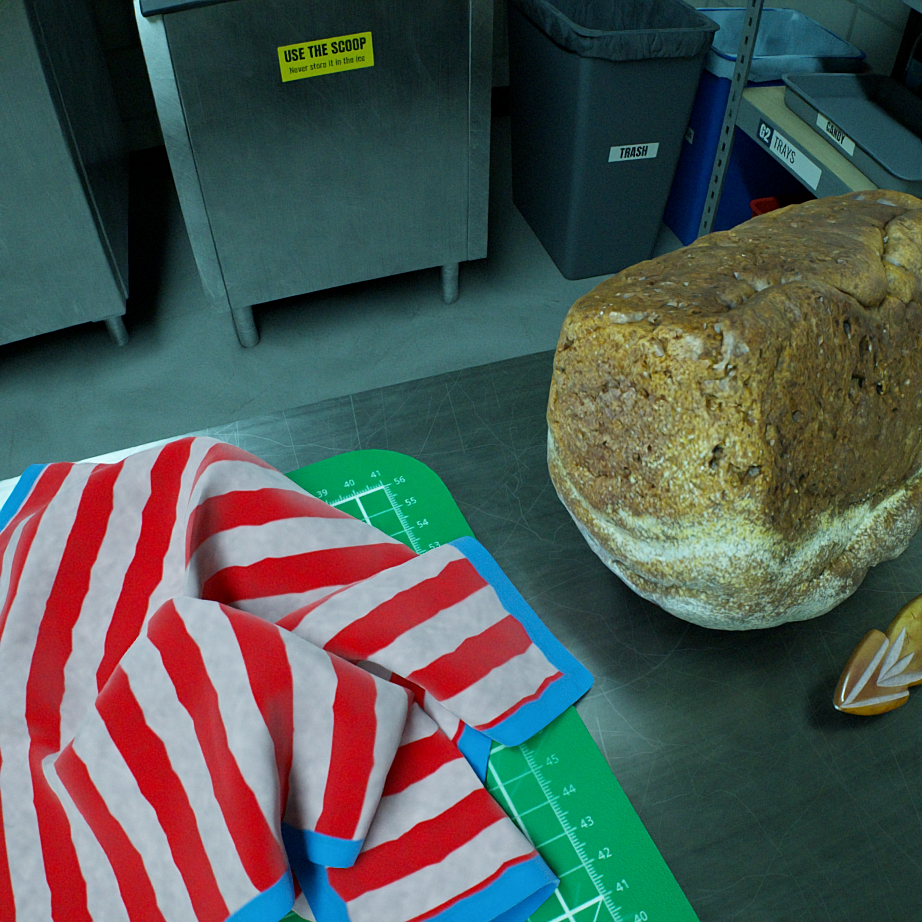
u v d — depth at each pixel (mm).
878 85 1360
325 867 191
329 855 187
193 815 186
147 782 191
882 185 1146
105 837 190
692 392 172
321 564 236
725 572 185
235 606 235
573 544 265
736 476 177
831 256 194
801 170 1260
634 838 200
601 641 242
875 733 220
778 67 1457
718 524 180
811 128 1284
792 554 191
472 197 1461
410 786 207
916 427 213
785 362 173
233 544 233
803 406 178
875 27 1488
